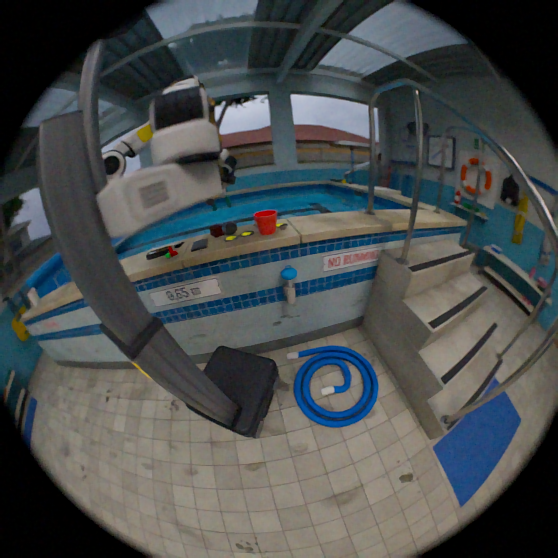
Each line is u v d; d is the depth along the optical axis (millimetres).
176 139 185
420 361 700
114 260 219
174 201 223
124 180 137
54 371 763
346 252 896
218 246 746
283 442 718
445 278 853
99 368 1006
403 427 650
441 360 639
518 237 892
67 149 74
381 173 2461
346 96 2170
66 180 96
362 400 826
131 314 259
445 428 449
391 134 2700
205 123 198
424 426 594
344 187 2466
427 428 566
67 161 84
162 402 885
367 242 890
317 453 647
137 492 281
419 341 711
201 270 770
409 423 656
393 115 2341
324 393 904
